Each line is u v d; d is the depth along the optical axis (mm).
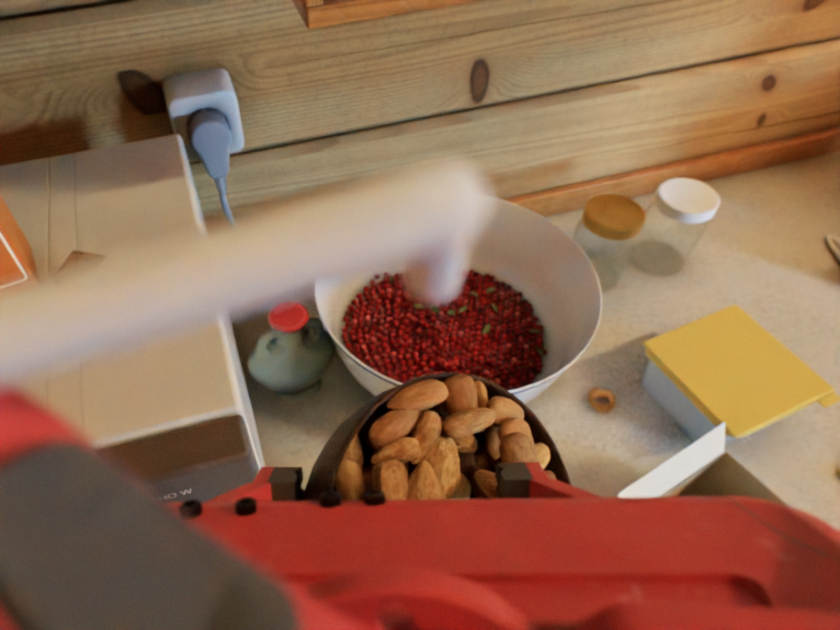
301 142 670
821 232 803
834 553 121
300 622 55
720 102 781
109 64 543
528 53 651
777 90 793
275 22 555
